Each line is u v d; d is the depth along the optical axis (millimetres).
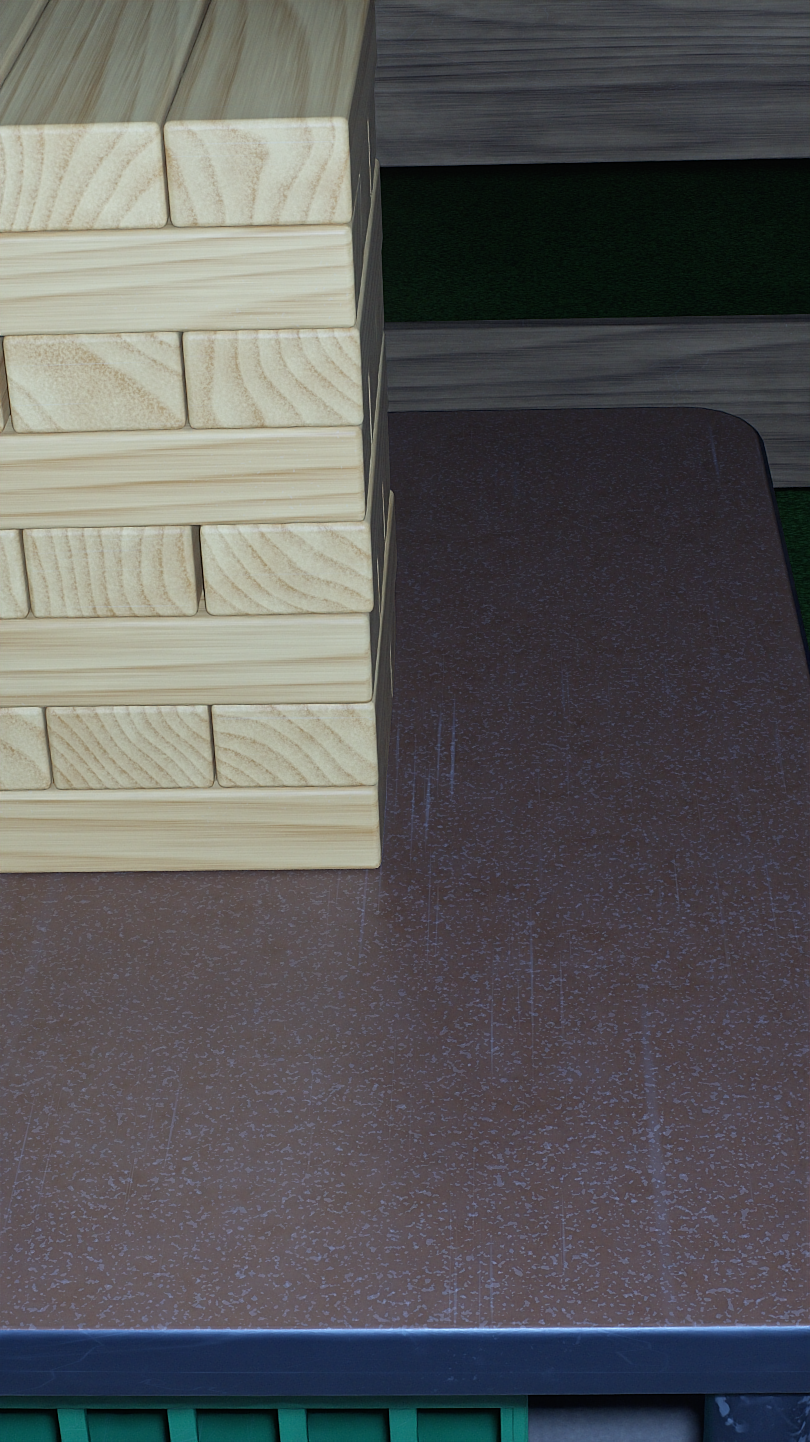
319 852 1012
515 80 1806
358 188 924
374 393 1014
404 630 1185
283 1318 802
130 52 939
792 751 1082
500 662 1156
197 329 902
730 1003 934
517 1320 798
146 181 875
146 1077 909
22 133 868
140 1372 806
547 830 1037
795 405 1926
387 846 1031
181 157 871
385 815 1050
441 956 965
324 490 932
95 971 964
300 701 977
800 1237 826
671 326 1898
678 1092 891
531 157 1835
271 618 960
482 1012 935
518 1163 862
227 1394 811
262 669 970
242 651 966
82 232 886
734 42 1788
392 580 1115
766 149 1826
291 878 1013
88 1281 820
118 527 945
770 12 1776
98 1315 806
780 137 1822
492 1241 830
